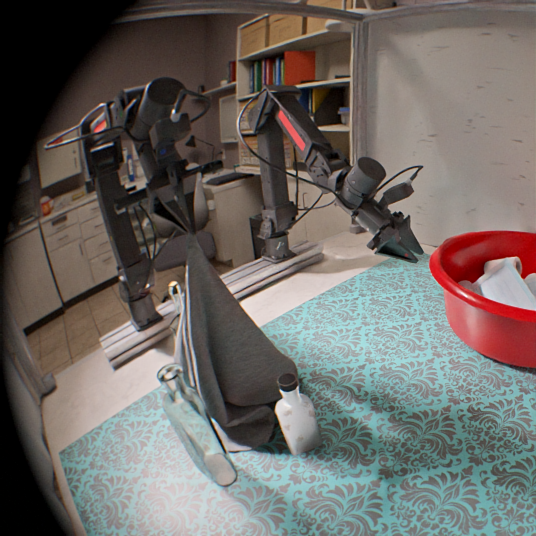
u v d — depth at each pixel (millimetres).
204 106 3267
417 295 872
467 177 988
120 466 392
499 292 742
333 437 508
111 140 493
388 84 978
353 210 712
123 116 339
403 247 723
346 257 1053
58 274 2116
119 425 458
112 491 350
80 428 428
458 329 691
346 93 2176
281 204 853
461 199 1029
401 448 499
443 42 829
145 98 316
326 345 696
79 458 376
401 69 937
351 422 536
